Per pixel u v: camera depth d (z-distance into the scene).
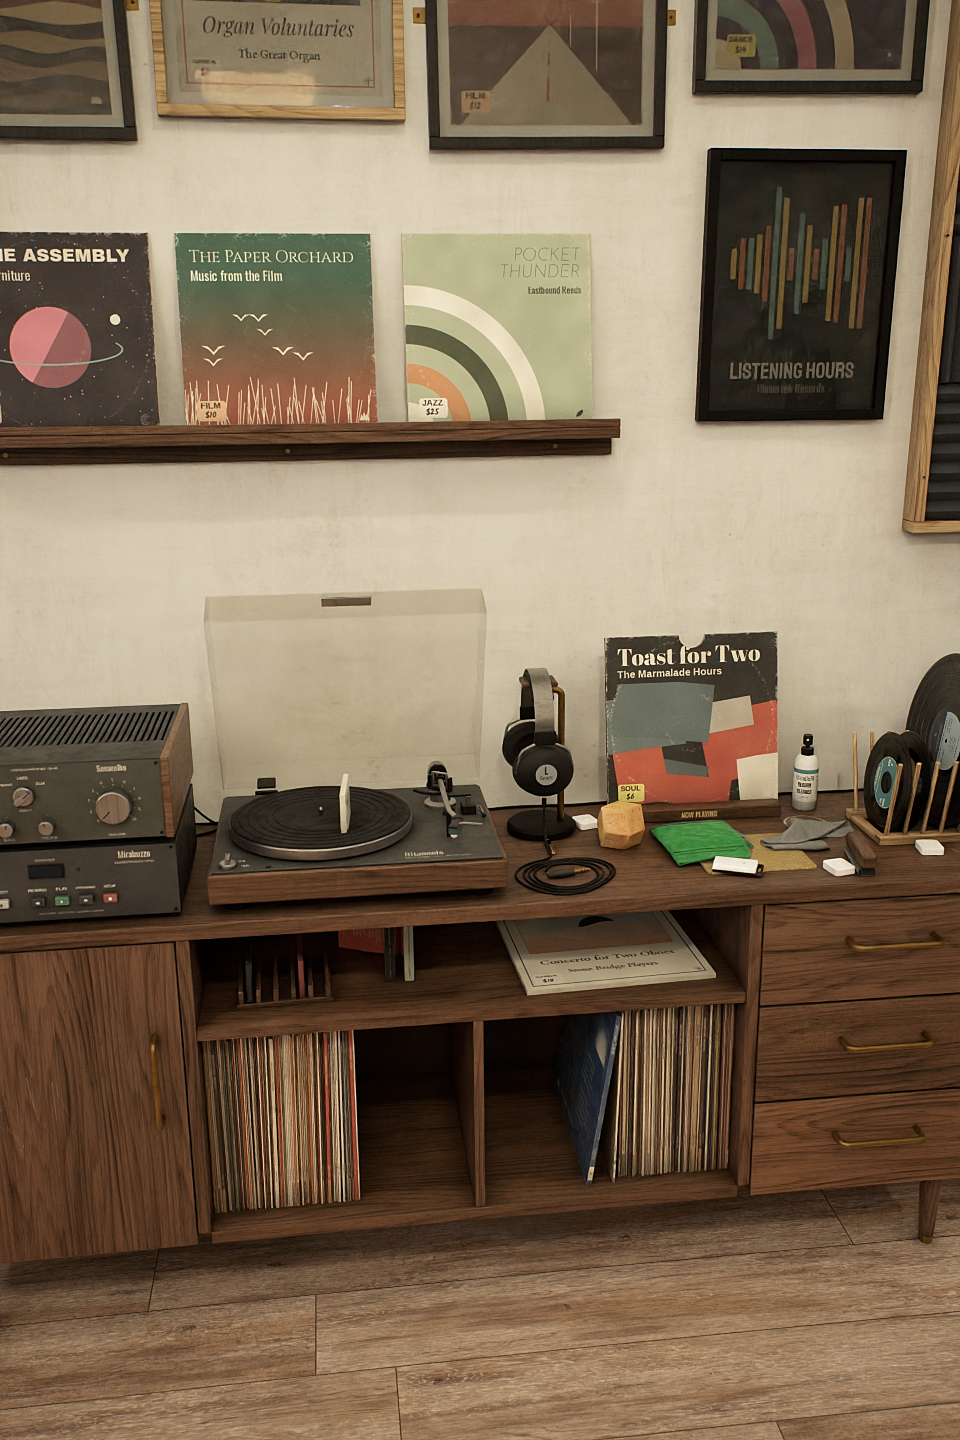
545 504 2.272
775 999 2.055
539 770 2.122
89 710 2.088
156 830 1.865
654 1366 2.018
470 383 2.158
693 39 2.091
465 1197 2.122
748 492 2.312
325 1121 2.075
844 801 2.377
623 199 2.147
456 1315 2.126
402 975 2.115
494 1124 2.320
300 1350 2.057
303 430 2.111
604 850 2.155
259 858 1.957
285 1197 2.100
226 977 2.116
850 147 2.170
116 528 2.193
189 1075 1.966
